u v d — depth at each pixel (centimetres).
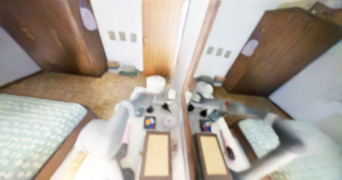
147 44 199.6
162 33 184.6
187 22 90.8
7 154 49.5
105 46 215.6
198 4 58.6
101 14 168.2
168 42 198.4
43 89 158.2
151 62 232.1
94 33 175.6
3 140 54.4
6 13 115.0
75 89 174.4
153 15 160.8
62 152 74.3
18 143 55.2
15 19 121.5
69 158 89.8
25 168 50.2
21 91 144.6
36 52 162.1
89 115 108.0
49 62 179.4
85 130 14.8
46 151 62.0
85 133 14.5
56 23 128.6
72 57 172.4
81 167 86.1
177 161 46.9
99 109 149.1
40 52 162.4
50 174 64.4
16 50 151.7
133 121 62.6
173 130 62.1
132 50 225.1
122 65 239.6
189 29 78.9
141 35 200.3
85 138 14.1
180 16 164.6
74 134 86.8
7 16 117.7
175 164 45.6
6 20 121.3
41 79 178.7
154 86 65.9
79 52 165.3
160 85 67.7
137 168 41.6
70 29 136.0
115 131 16.0
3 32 133.3
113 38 202.1
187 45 80.9
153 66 240.6
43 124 68.8
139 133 56.5
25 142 56.5
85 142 13.9
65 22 128.5
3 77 140.0
